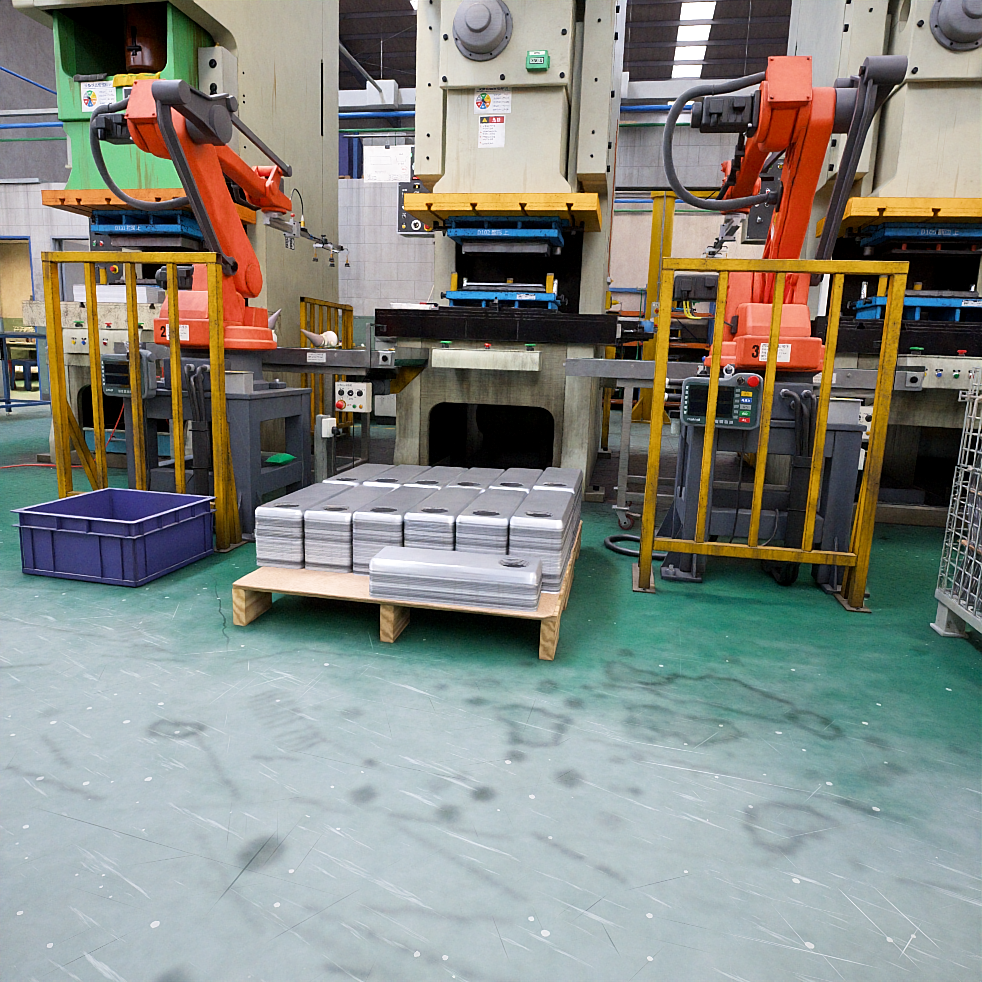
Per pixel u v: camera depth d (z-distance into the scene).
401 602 1.968
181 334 2.982
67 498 2.658
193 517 2.649
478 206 3.975
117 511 2.870
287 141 5.245
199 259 2.663
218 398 2.745
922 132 3.576
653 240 9.032
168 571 2.540
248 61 4.650
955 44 3.407
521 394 4.105
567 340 3.952
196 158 2.856
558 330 3.952
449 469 3.003
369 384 3.608
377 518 2.141
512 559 2.039
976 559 2.108
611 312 5.144
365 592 2.033
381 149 4.335
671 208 8.919
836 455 2.573
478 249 4.262
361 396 3.584
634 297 11.661
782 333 2.564
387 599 1.983
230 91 4.480
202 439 2.965
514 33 3.786
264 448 5.231
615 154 5.130
